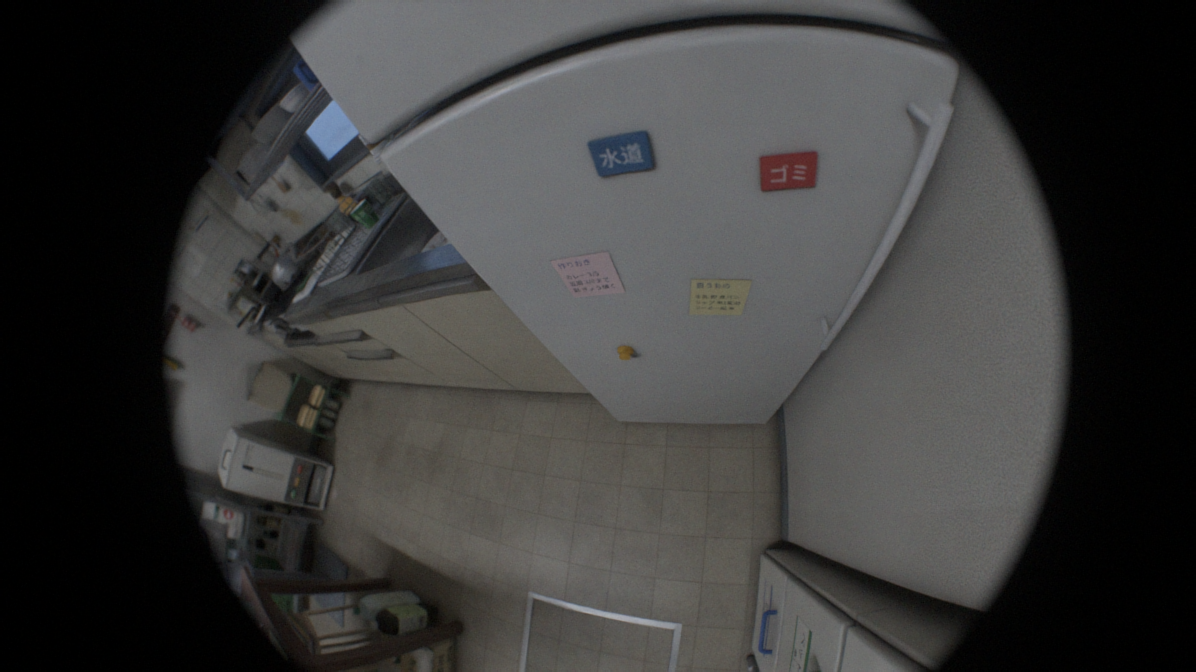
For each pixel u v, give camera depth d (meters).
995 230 0.128
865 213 0.218
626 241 0.308
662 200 0.256
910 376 0.278
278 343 1.202
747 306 0.380
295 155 0.667
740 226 0.268
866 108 0.137
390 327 0.784
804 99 0.149
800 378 0.565
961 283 0.183
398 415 1.415
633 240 0.305
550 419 1.172
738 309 0.386
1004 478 0.117
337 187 0.787
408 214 0.809
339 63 0.121
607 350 0.548
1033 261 0.093
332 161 0.790
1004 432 0.126
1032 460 0.090
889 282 0.317
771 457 0.890
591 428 1.110
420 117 0.235
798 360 0.496
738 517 0.830
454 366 1.021
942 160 0.170
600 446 1.067
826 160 0.186
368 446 1.374
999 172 0.105
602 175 0.233
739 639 0.634
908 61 0.093
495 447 1.173
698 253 0.310
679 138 0.199
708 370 0.578
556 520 0.969
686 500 0.901
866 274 0.239
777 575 0.539
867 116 0.142
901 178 0.174
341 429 1.514
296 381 1.319
